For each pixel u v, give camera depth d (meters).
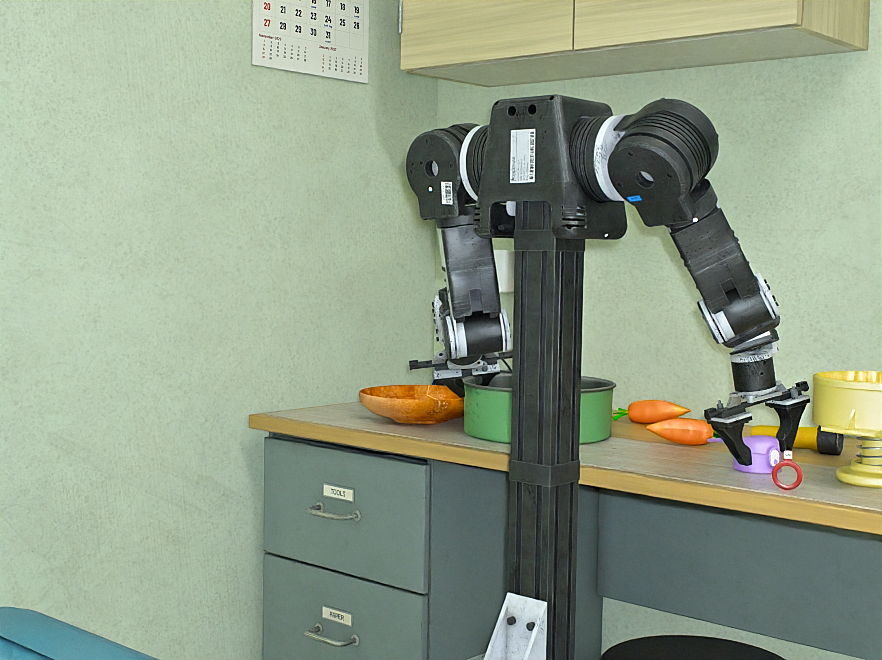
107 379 1.985
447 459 1.845
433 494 1.924
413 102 2.513
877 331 1.965
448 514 1.956
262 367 2.238
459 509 1.977
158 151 2.037
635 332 2.268
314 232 2.320
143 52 2.003
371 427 2.007
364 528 2.005
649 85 2.228
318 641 2.090
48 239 1.889
